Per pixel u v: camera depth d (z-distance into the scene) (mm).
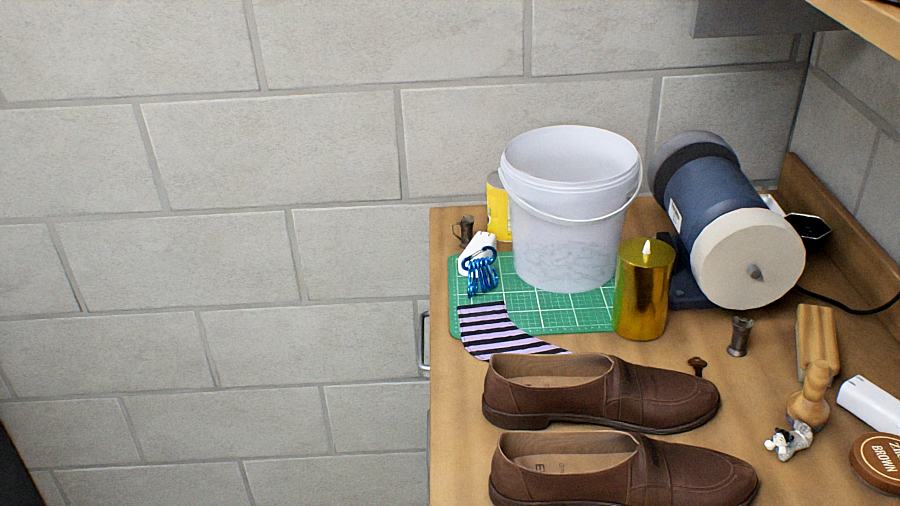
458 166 1386
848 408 930
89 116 1319
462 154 1373
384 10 1228
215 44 1253
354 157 1372
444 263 1248
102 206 1419
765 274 1011
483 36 1255
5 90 1290
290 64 1274
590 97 1318
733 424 926
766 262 1000
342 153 1367
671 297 1112
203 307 1556
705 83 1308
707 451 845
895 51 532
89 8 1217
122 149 1355
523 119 1338
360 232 1461
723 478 812
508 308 1135
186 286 1523
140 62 1267
